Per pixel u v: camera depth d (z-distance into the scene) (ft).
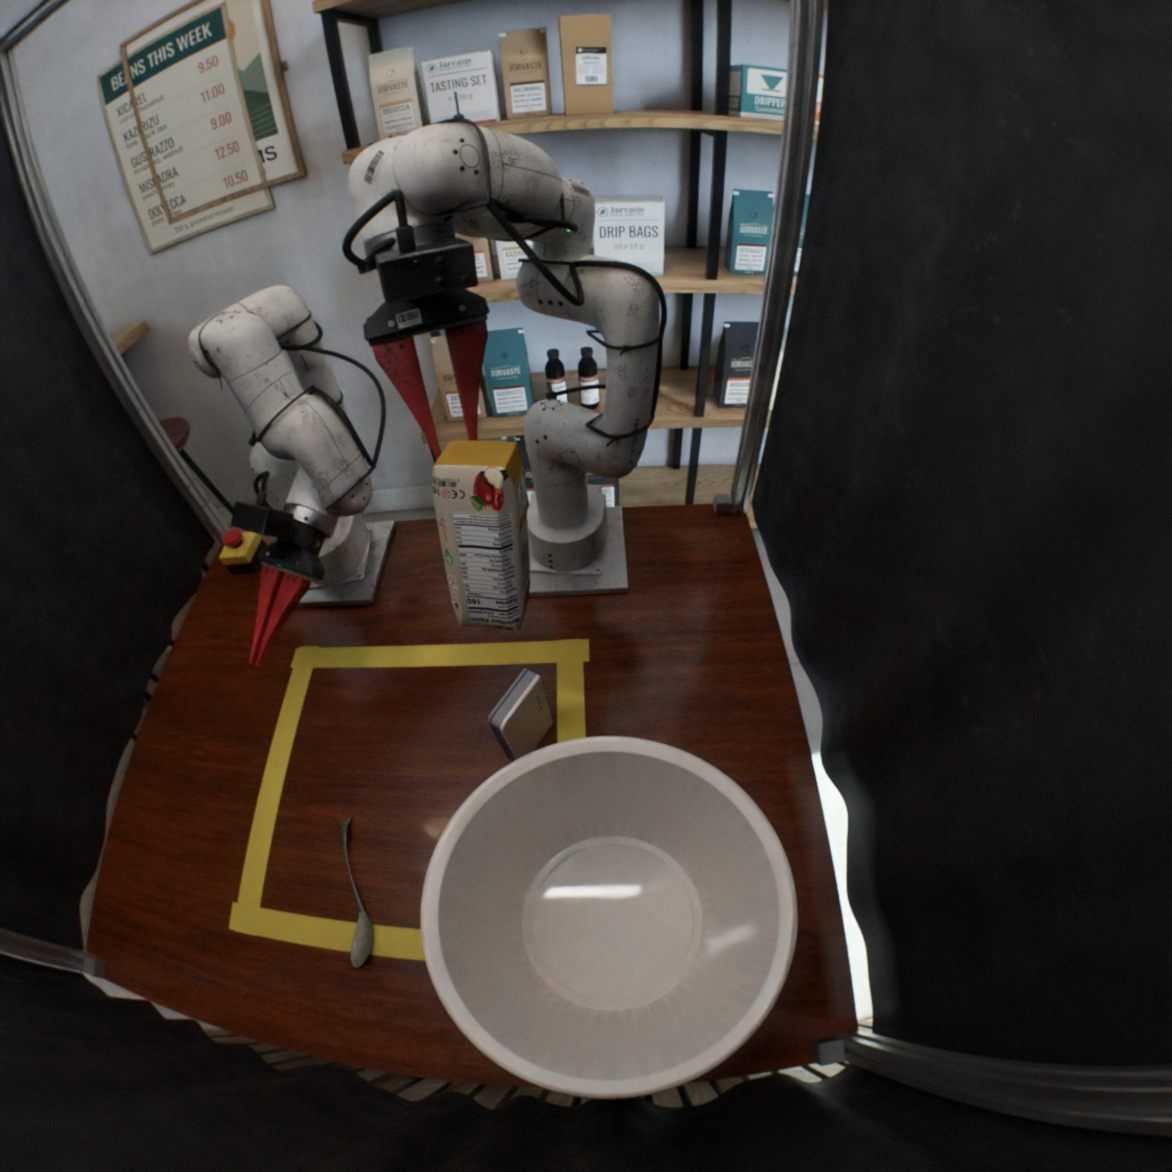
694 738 2.245
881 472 1.563
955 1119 0.658
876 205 1.294
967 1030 0.912
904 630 1.518
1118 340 0.593
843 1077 1.257
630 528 3.063
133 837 1.910
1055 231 0.686
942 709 1.323
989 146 0.738
